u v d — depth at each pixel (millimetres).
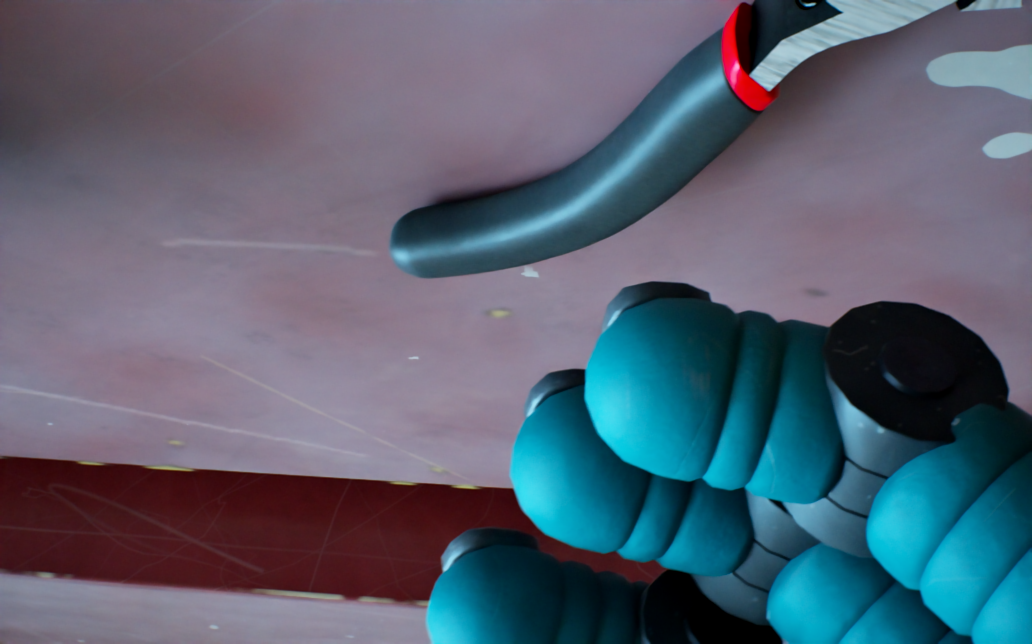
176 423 315
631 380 126
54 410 314
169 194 225
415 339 266
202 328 269
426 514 357
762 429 125
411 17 180
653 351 125
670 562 144
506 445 310
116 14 184
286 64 191
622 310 132
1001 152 196
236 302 258
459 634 147
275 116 203
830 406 124
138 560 358
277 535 358
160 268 248
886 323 129
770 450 125
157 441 326
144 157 215
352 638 385
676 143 182
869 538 127
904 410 123
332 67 191
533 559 151
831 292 236
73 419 318
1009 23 171
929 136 194
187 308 262
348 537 357
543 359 269
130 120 206
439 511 357
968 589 120
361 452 321
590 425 140
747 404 124
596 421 130
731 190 211
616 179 192
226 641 402
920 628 135
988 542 119
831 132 195
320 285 249
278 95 198
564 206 202
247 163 215
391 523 357
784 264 229
